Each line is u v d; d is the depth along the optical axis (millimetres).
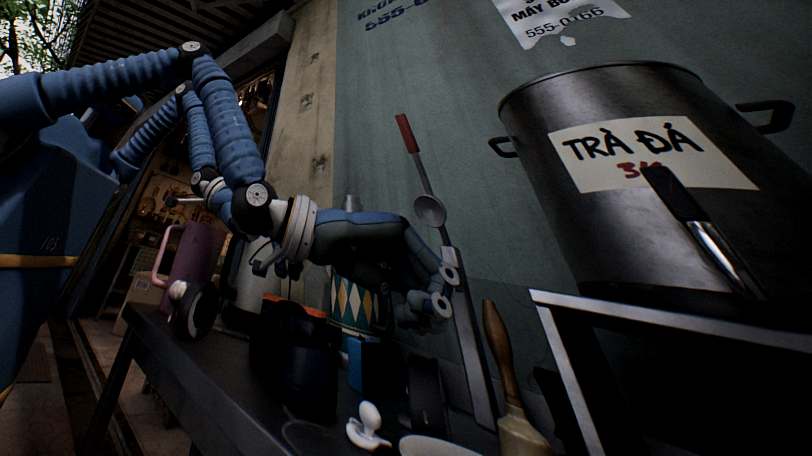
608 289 308
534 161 426
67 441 1272
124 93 590
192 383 369
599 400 287
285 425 288
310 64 1609
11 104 472
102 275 3493
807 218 248
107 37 3049
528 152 440
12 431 1249
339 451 267
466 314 461
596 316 284
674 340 318
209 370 373
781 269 235
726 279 214
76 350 2160
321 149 1145
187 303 491
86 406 1543
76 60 3514
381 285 393
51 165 562
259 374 404
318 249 357
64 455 1194
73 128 686
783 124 334
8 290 505
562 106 406
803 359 218
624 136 341
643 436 355
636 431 342
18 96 480
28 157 552
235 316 669
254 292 703
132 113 852
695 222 234
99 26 2868
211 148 806
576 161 367
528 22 799
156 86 628
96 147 766
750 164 282
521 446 259
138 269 3317
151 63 606
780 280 232
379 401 419
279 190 1197
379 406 400
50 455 1177
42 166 543
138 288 2910
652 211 296
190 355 408
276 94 2117
